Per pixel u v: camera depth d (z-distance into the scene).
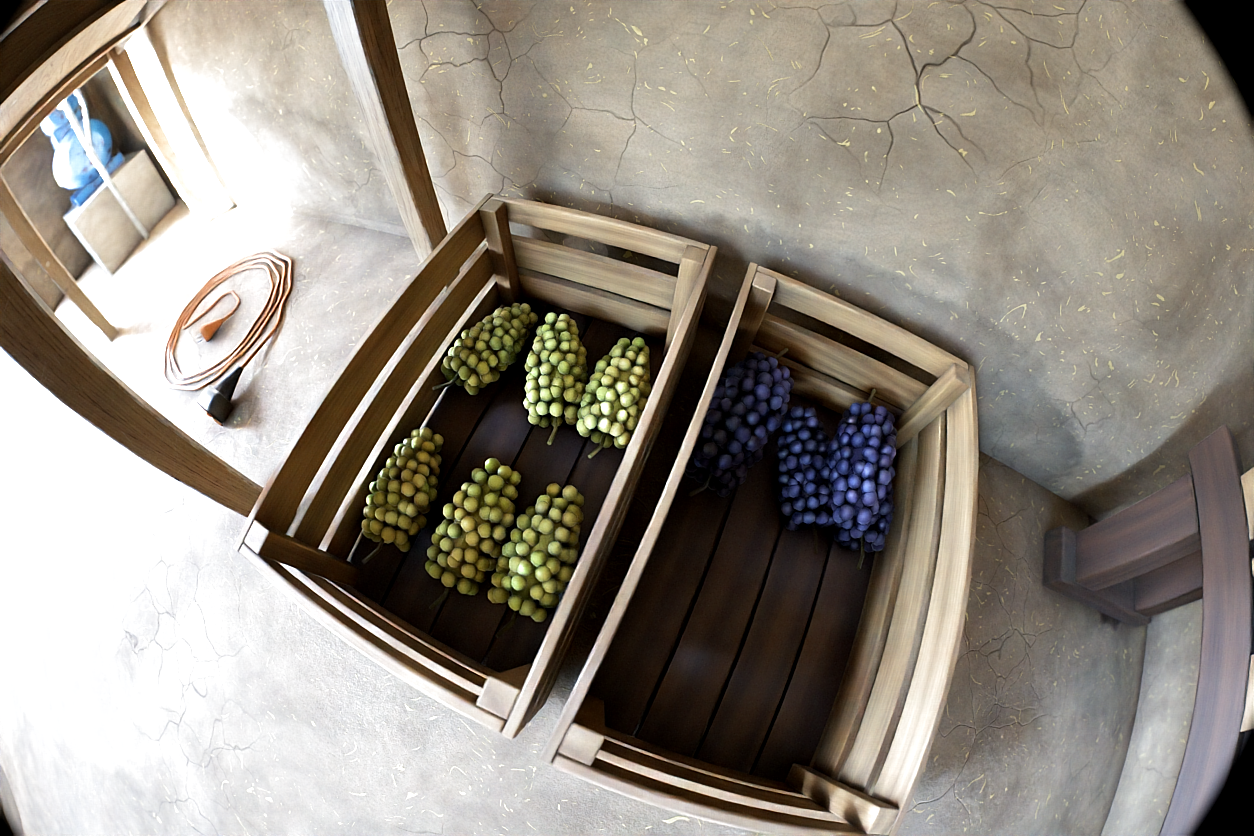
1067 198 0.223
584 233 0.504
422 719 0.407
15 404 0.614
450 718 0.410
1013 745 0.335
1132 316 0.239
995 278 0.348
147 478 0.526
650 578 0.474
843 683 0.422
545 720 0.414
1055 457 0.466
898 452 0.524
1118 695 0.310
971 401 0.373
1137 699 0.285
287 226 0.828
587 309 0.628
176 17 0.320
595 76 0.385
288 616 0.450
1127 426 0.329
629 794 0.229
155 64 0.437
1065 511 0.501
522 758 0.392
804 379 0.548
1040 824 0.242
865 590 0.458
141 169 0.794
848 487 0.414
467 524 0.430
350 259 0.749
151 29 0.332
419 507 0.465
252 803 0.312
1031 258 0.299
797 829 0.207
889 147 0.313
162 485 0.522
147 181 0.846
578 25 0.334
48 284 0.768
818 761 0.357
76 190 0.737
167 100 0.558
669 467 0.554
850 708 0.364
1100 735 0.285
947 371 0.406
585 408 0.509
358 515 0.475
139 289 0.790
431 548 0.431
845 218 0.406
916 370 0.520
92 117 0.625
